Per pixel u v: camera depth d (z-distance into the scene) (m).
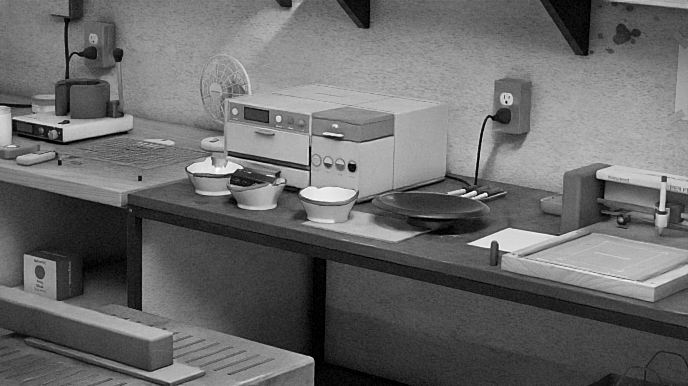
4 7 5.189
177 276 4.195
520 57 4.114
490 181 4.204
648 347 4.025
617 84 3.966
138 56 4.881
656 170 3.940
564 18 3.892
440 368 4.403
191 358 2.090
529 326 4.218
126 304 4.422
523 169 4.158
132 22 4.874
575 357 4.151
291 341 4.583
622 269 3.322
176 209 3.898
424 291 4.396
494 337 4.286
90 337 2.068
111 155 4.226
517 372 4.261
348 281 4.543
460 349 4.355
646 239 3.560
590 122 4.025
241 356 2.102
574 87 4.037
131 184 4.077
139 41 4.869
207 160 4.067
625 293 3.253
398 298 4.450
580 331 4.131
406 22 4.300
